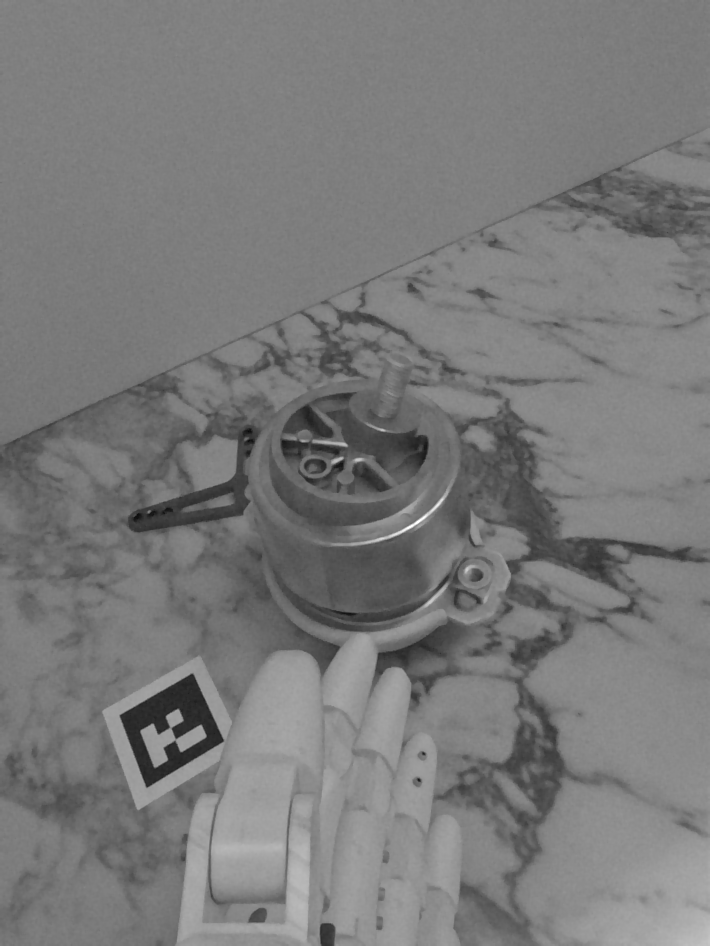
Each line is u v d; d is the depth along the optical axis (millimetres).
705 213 574
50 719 384
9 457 505
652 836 317
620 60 547
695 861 309
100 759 368
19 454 506
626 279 538
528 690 362
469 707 361
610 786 331
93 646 407
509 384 489
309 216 507
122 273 468
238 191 468
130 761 365
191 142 432
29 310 454
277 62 425
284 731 95
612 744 342
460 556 327
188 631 406
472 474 447
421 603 339
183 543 443
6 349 465
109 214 438
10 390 486
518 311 531
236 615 408
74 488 481
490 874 315
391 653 379
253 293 529
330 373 516
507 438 461
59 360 489
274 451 298
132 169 426
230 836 82
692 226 566
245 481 458
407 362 288
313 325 550
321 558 291
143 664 397
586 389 478
